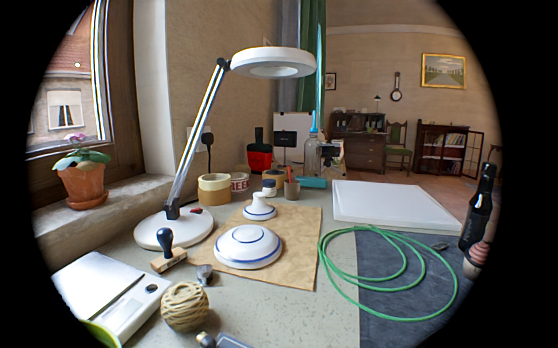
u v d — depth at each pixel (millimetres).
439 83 3368
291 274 325
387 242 402
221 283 311
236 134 993
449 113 3427
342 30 3677
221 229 462
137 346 201
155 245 381
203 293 242
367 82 3793
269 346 214
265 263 342
